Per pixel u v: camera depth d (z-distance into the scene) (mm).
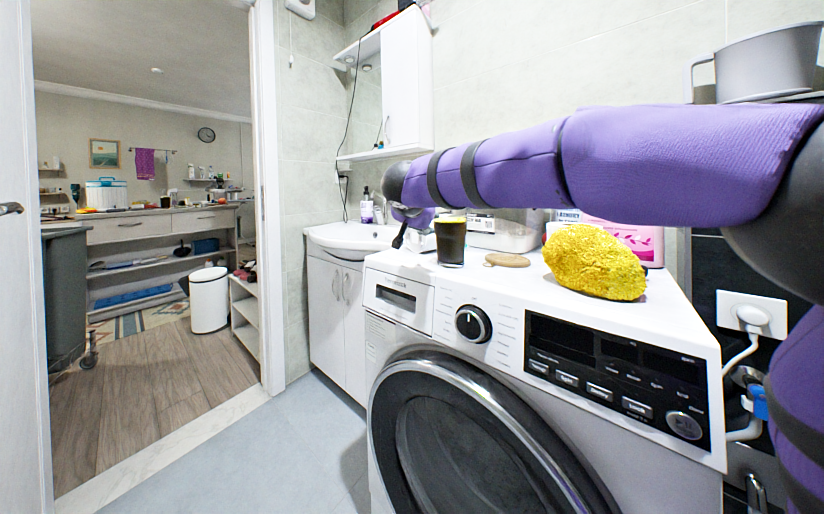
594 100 794
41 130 3243
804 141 102
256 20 1244
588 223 638
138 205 2293
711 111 126
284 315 1318
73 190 3342
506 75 971
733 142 113
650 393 327
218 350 1637
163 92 3664
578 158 160
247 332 1749
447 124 1150
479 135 1050
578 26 816
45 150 3265
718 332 577
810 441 104
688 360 309
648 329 336
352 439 1031
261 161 1254
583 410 375
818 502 105
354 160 1550
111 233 2076
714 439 290
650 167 132
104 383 1377
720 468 285
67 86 3348
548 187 182
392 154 1319
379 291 693
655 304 398
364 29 1511
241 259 3825
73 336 1384
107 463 965
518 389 439
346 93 1647
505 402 416
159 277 2505
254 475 910
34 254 683
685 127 127
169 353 1620
